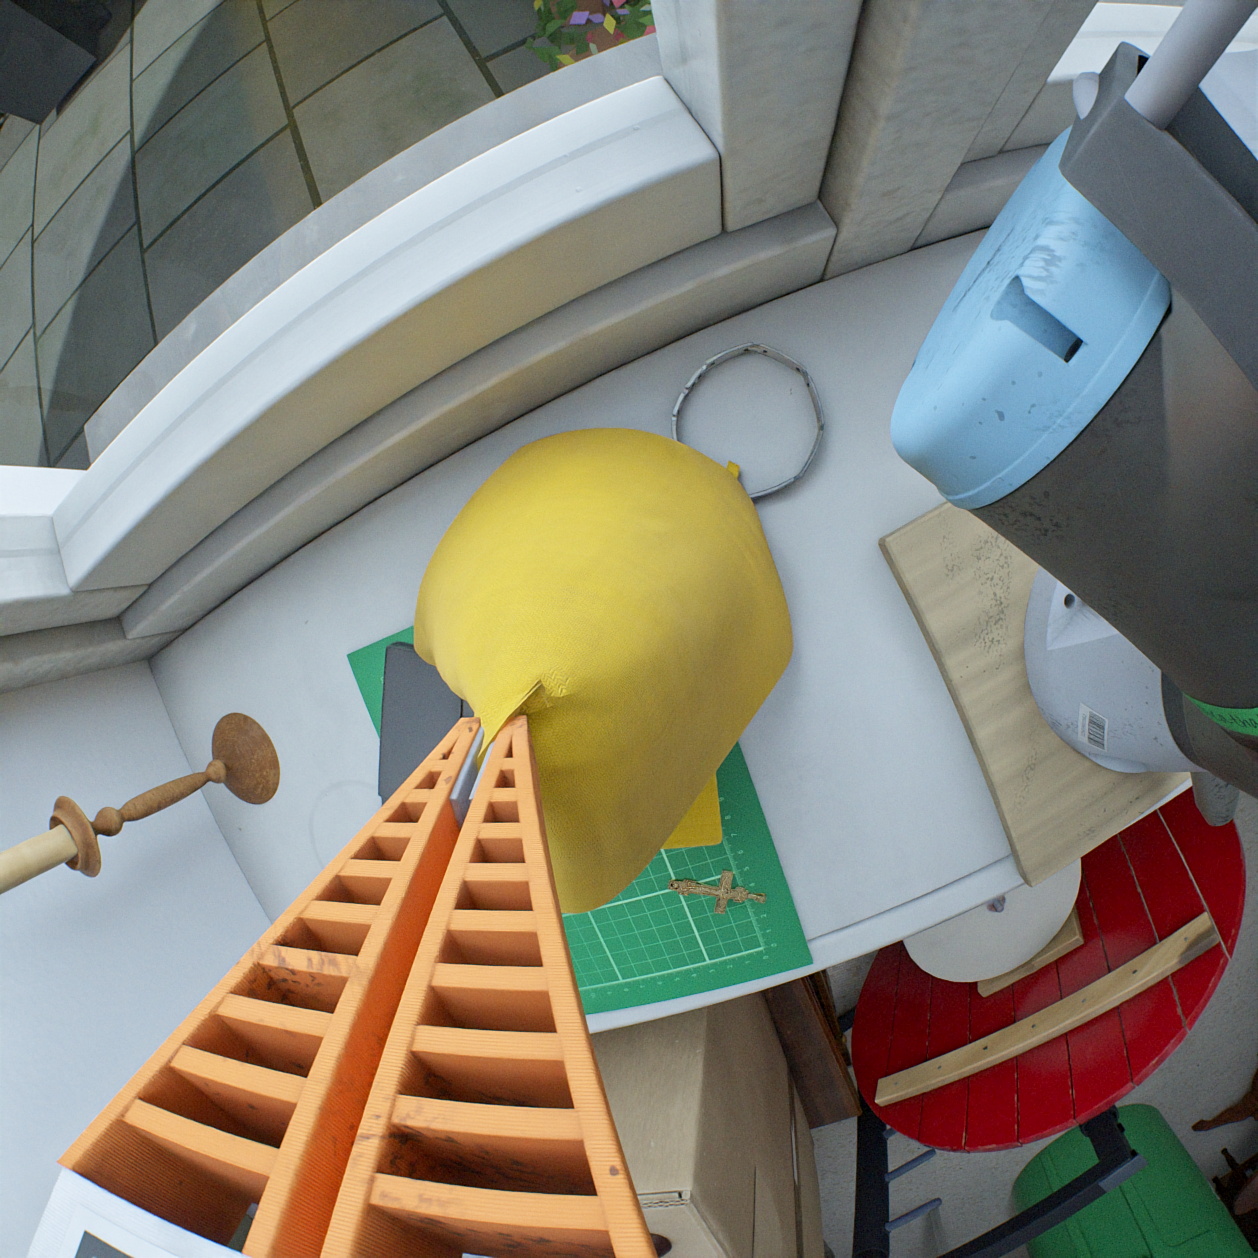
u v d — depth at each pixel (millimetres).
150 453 197
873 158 153
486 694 111
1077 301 64
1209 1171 1132
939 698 272
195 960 283
